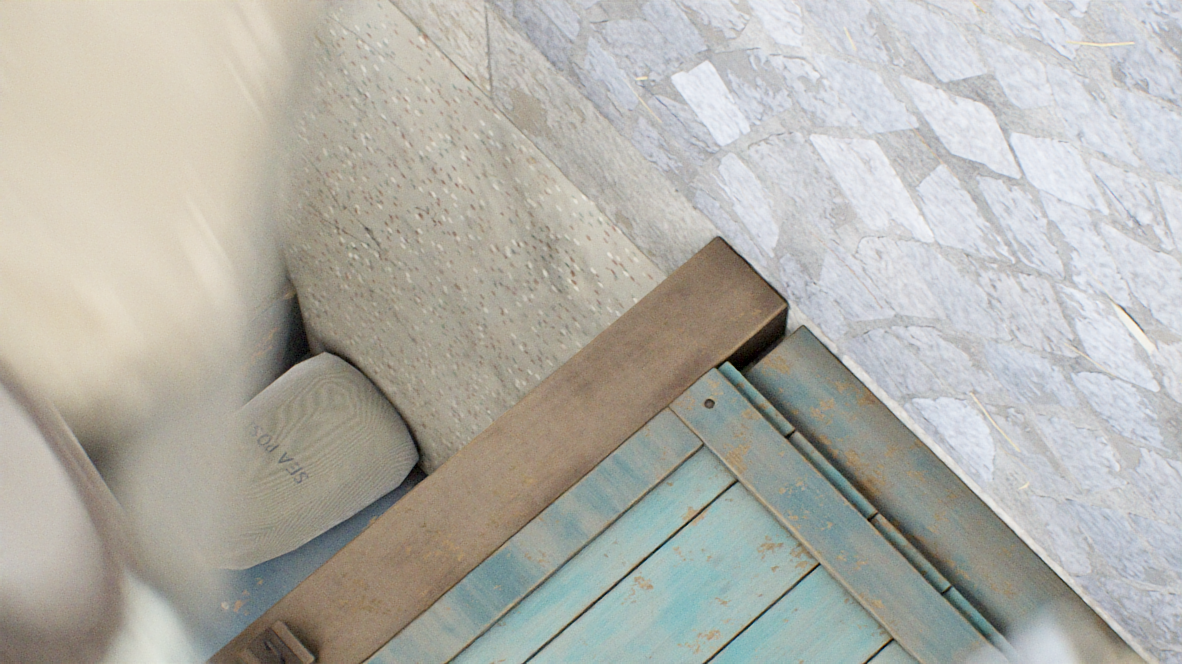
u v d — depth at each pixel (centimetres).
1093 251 282.4
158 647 7.4
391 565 346.7
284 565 580.7
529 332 458.5
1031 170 281.2
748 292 358.1
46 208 7.8
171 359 7.7
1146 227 270.3
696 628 343.6
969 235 302.7
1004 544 348.6
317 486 562.6
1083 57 258.7
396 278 501.8
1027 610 345.8
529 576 344.6
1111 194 271.6
